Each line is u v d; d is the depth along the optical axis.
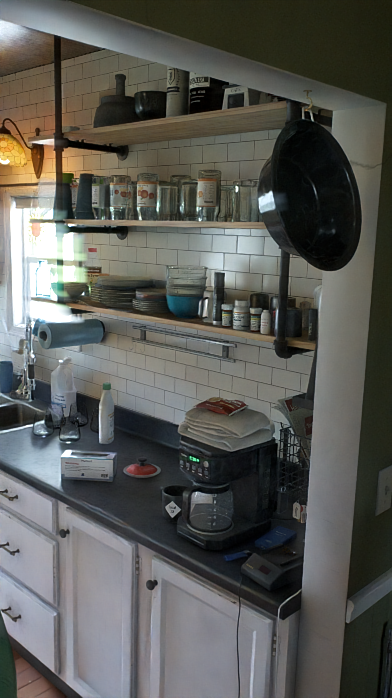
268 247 2.279
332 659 1.593
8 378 3.494
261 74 1.106
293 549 1.879
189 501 1.847
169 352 2.701
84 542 2.203
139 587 2.035
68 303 2.648
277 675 1.668
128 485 2.312
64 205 2.643
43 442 2.745
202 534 1.869
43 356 3.381
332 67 1.179
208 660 1.831
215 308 2.132
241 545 1.894
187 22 0.917
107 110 2.393
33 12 0.818
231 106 1.991
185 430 1.943
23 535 2.475
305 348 1.857
